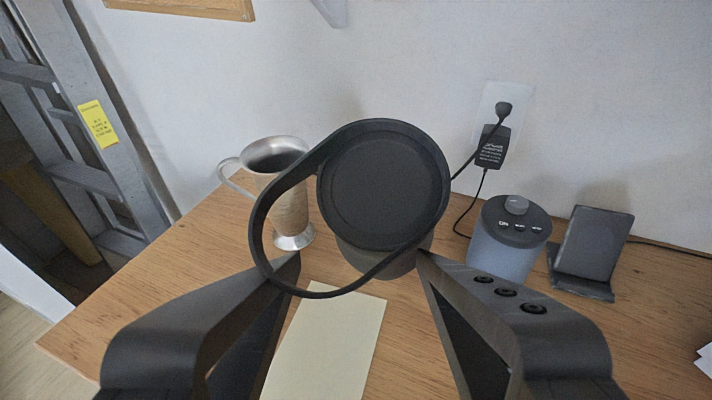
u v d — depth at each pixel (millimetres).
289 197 438
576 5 378
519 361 67
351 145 138
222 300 85
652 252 496
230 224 554
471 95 491
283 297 120
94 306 438
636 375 364
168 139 893
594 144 466
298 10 515
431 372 369
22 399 1015
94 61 805
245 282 99
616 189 494
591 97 430
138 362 64
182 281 467
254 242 109
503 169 548
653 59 381
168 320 73
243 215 570
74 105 699
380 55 508
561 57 416
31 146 902
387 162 135
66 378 1061
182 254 505
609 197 506
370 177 134
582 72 417
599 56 399
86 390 1033
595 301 434
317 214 570
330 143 129
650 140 435
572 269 454
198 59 664
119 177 820
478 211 570
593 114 442
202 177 947
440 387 357
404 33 473
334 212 130
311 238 521
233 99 696
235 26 579
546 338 67
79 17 726
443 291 110
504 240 376
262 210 118
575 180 510
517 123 485
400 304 435
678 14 349
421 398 349
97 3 677
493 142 479
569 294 443
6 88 823
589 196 517
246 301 87
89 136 742
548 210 563
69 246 1296
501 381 96
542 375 66
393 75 520
